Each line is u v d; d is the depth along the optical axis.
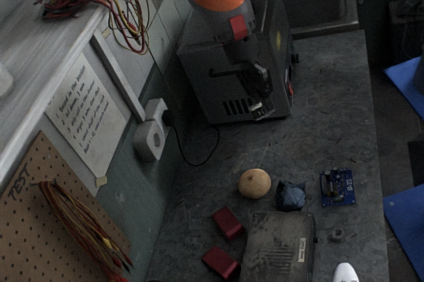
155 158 1.215
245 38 0.939
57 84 0.581
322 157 1.280
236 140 1.441
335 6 2.063
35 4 0.728
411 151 2.236
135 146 1.192
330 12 2.088
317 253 1.073
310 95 1.484
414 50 2.353
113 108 1.113
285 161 1.313
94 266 0.952
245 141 1.425
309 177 1.244
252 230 1.095
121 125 1.141
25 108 0.533
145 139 1.176
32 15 0.761
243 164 1.357
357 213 1.116
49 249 0.829
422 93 1.377
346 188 1.170
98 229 0.939
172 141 1.420
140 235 1.177
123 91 1.156
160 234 1.264
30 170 0.805
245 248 1.146
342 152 1.270
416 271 1.789
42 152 0.839
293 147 1.343
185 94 1.549
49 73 0.579
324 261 1.052
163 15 1.443
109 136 1.084
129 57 1.219
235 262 1.081
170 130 1.414
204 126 1.539
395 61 2.455
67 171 0.903
